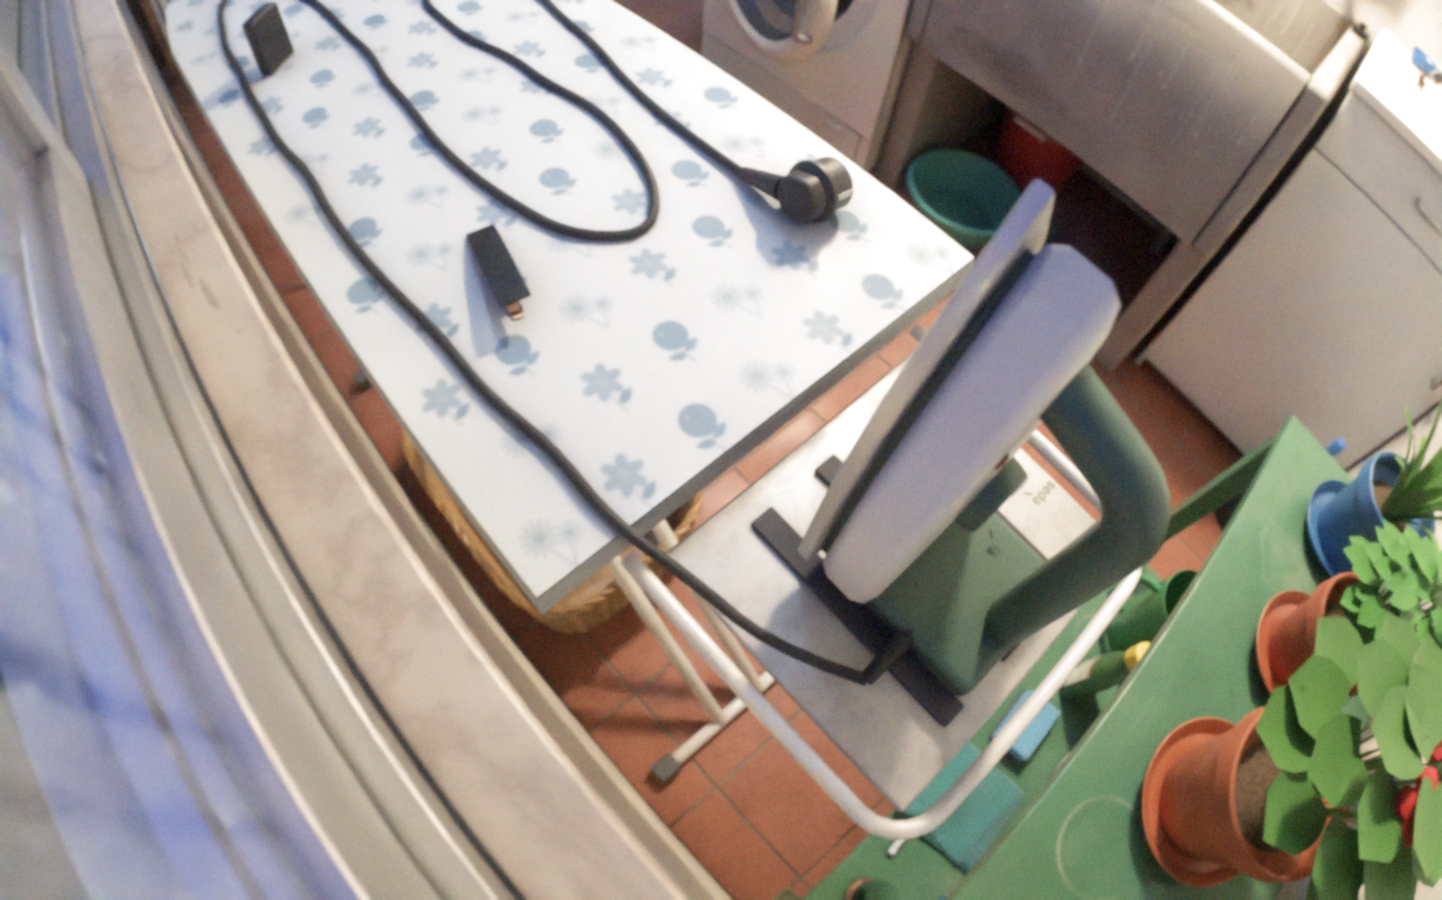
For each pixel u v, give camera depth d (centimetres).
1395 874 30.6
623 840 22.0
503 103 50.7
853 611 38.0
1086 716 102.1
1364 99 78.2
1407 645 37.4
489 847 21.5
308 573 25.2
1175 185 107.6
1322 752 34.3
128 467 19.0
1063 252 20.6
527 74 52.5
